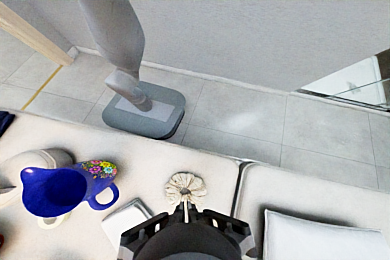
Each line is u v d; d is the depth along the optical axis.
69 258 0.241
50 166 0.238
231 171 0.318
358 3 0.441
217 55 0.826
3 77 1.009
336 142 1.027
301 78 0.866
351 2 0.443
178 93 0.737
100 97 1.011
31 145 0.300
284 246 0.222
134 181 0.290
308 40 0.604
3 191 0.204
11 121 0.319
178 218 0.116
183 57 0.917
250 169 0.334
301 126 1.052
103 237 0.254
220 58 0.846
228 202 0.298
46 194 0.193
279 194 0.304
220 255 0.053
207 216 0.131
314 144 1.009
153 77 1.105
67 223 0.257
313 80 0.860
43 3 0.723
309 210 0.296
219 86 1.122
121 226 0.245
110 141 0.320
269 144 0.983
